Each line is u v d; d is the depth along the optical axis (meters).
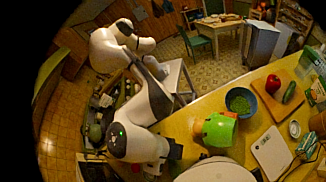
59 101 0.303
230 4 1.677
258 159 0.298
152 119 0.217
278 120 0.310
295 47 0.969
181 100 0.828
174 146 0.310
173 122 0.466
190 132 0.428
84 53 0.479
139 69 0.185
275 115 0.320
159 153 0.228
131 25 0.202
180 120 0.459
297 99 0.292
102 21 0.880
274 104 0.334
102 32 0.117
